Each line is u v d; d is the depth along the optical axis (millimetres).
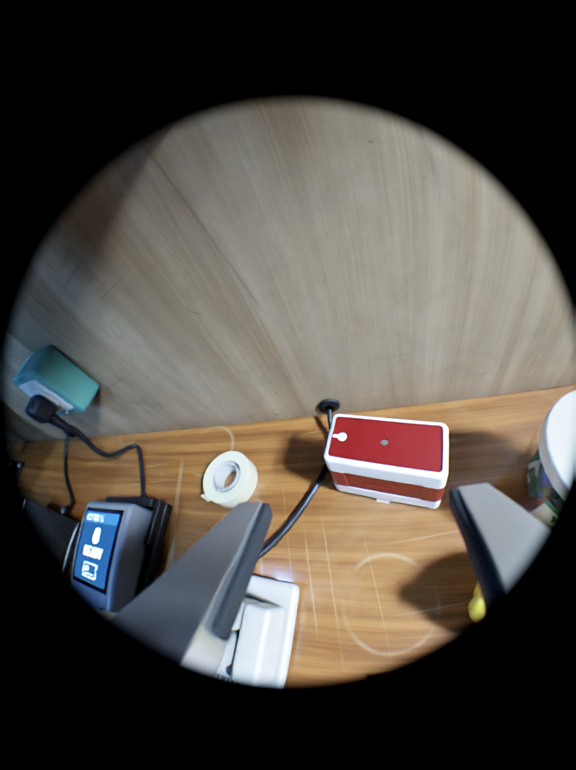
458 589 160
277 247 150
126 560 215
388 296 168
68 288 180
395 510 209
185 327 206
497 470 198
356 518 216
